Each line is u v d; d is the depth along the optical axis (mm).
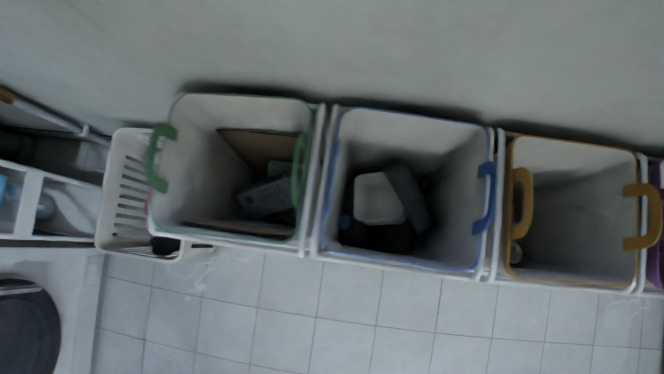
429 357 1086
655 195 479
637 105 439
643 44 317
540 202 846
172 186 618
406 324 1105
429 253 799
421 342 1094
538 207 855
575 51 359
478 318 1095
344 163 771
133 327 1147
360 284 1131
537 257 832
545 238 804
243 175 1023
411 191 723
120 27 445
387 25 387
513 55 397
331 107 666
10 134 1192
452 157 715
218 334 1130
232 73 569
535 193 870
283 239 685
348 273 1138
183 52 509
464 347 1084
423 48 422
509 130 633
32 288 760
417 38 402
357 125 647
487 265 633
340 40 433
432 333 1096
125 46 501
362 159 858
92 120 966
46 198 1105
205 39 466
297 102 585
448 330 1095
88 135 1042
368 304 1121
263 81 587
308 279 1142
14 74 647
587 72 393
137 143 1015
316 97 628
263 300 1140
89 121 981
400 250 1082
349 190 1116
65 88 710
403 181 725
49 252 904
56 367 948
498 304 1097
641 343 1044
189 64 549
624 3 272
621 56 346
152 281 1167
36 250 855
